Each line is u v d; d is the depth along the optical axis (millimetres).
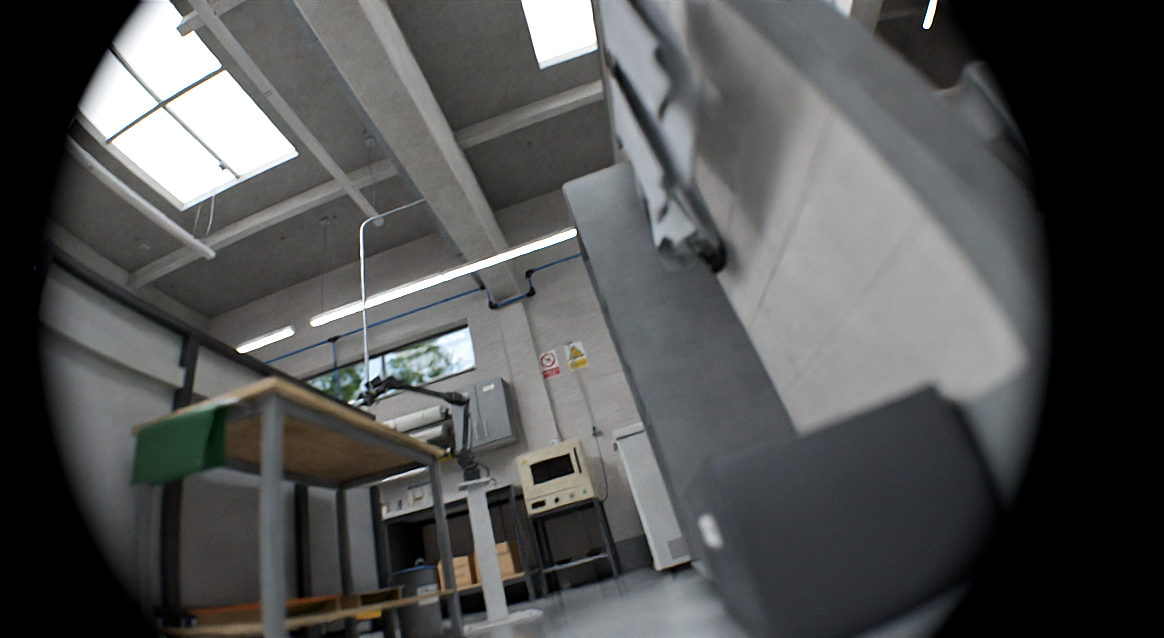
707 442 1395
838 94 676
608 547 3241
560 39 4206
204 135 4040
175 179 4332
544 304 5008
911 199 606
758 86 920
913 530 546
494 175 5316
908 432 606
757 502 617
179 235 3475
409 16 3563
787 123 866
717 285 1637
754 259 1271
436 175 3394
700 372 1504
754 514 611
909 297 679
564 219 5511
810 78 731
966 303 557
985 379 551
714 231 1489
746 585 604
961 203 509
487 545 2310
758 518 607
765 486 624
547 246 5377
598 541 3778
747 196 1177
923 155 547
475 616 2873
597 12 1979
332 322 5596
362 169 4741
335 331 5516
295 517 1949
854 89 634
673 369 1530
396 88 2722
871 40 659
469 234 4049
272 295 6090
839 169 755
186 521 1405
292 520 1927
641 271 1737
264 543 1024
